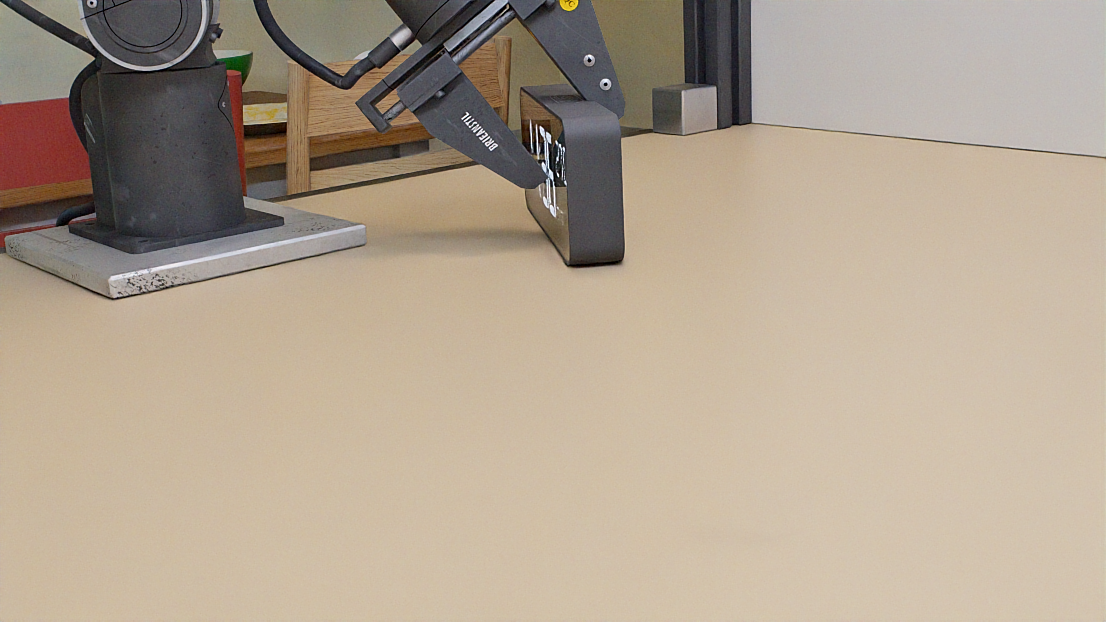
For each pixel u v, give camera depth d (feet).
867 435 1.426
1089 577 1.103
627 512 1.269
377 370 1.723
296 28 9.308
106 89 2.298
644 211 2.594
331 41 9.502
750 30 3.563
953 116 3.158
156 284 2.173
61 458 1.478
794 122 3.525
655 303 1.962
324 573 1.178
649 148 3.319
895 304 1.896
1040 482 1.288
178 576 1.187
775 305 1.921
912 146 3.157
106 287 2.137
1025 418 1.451
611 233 2.158
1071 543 1.163
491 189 2.895
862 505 1.258
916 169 2.874
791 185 2.772
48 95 8.305
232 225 2.394
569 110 2.208
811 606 1.079
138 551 1.240
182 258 2.224
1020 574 1.113
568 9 2.294
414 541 1.231
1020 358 1.643
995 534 1.186
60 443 1.524
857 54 3.328
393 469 1.400
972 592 1.088
